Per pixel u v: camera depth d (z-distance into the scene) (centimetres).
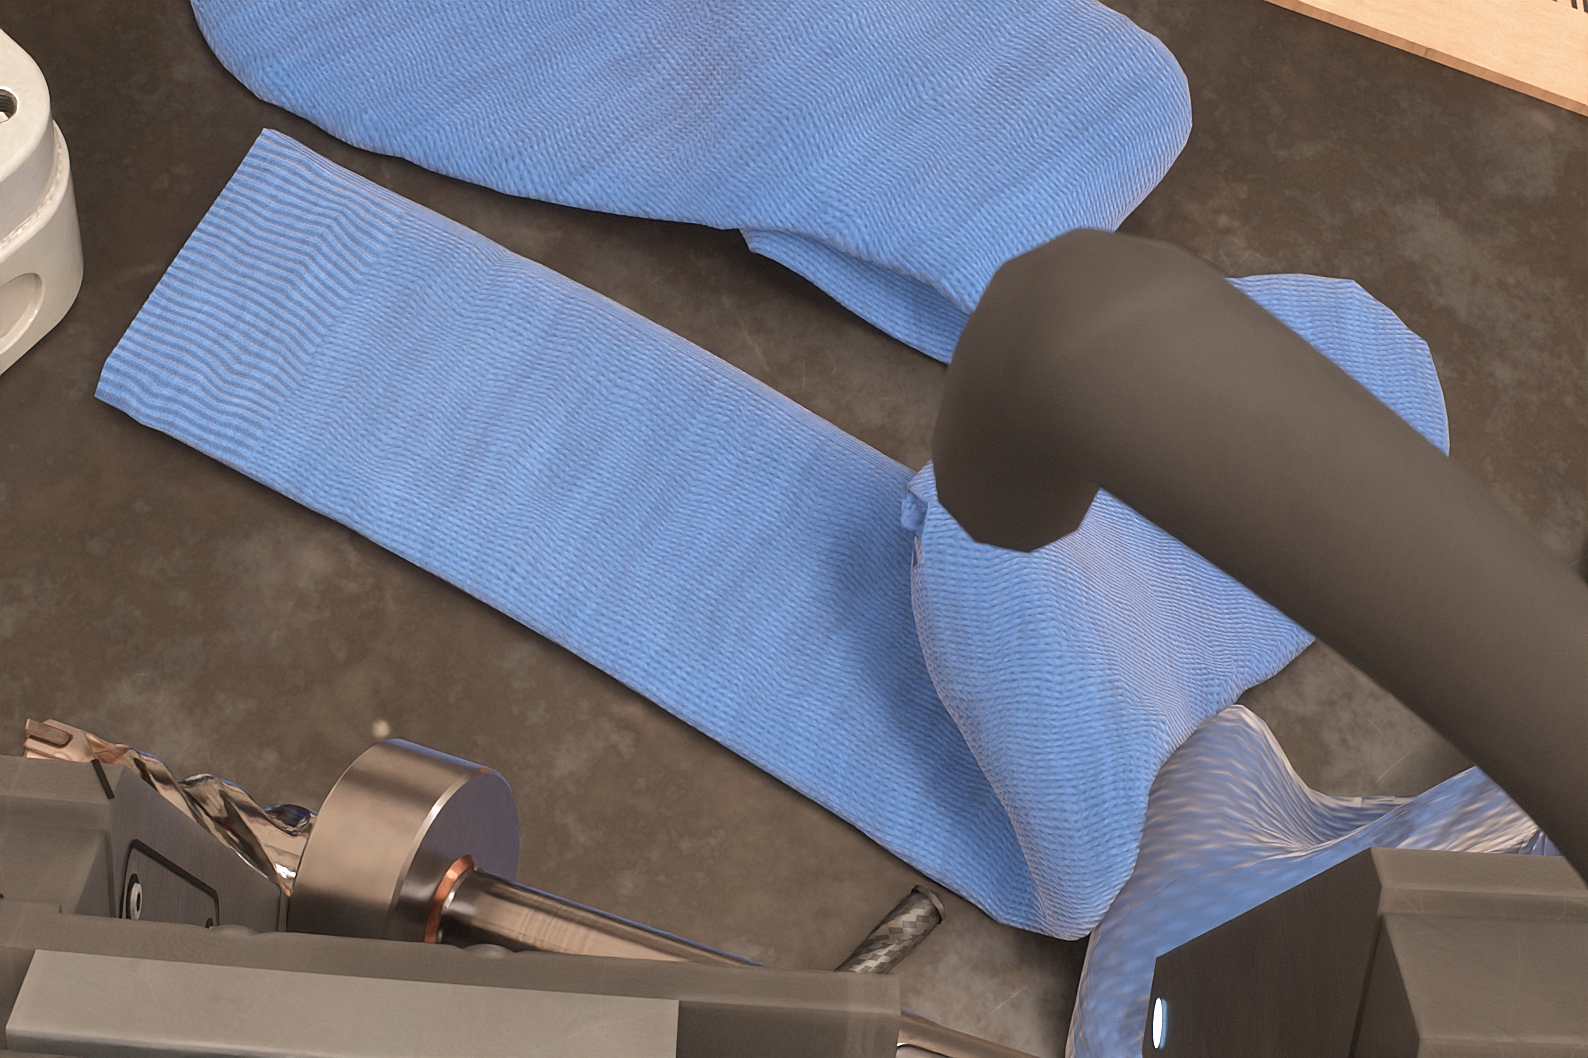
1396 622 7.1
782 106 59.6
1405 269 63.9
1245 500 6.7
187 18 62.2
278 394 57.5
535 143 60.8
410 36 61.7
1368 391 7.0
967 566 53.7
